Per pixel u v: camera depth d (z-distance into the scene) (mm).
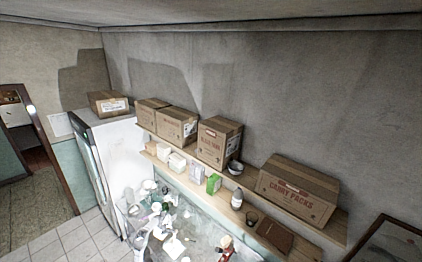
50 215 2626
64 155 2236
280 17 778
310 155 930
